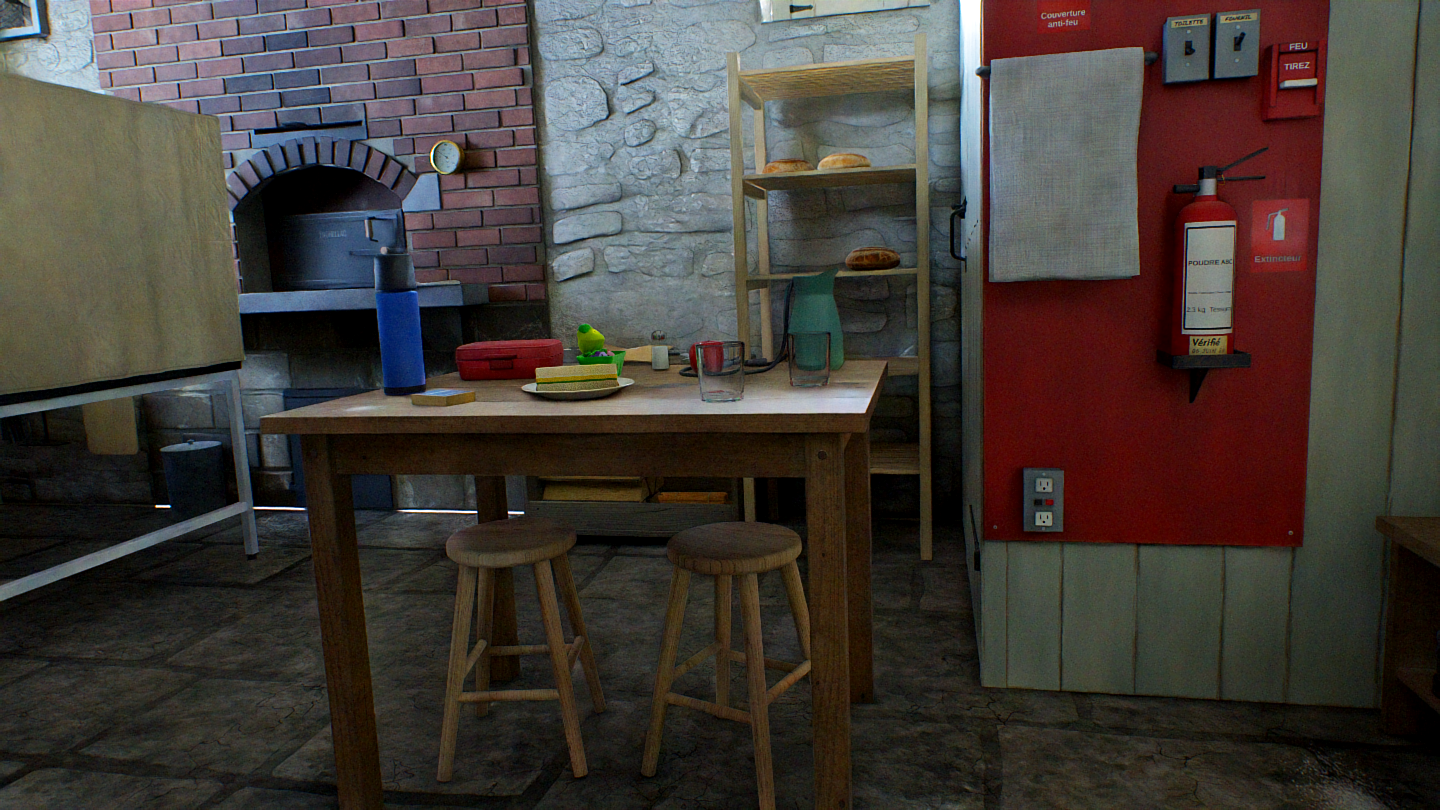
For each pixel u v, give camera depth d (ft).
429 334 12.164
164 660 8.016
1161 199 6.016
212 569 10.549
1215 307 5.688
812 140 11.020
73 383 8.400
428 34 11.833
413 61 11.903
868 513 6.436
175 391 13.493
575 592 6.435
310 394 12.951
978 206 6.609
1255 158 5.862
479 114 11.806
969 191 8.076
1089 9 5.942
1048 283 6.244
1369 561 6.127
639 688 7.060
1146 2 5.866
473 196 11.999
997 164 5.929
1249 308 5.998
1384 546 6.094
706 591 9.148
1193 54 5.721
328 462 5.103
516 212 11.901
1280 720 6.175
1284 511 6.133
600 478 10.897
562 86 11.553
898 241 10.975
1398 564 5.767
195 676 7.647
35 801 5.834
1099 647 6.597
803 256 11.211
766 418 4.384
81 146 8.552
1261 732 6.036
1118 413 6.270
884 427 11.351
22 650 8.355
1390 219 5.808
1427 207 5.753
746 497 10.122
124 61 12.823
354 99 12.149
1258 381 6.051
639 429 4.533
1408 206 5.776
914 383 11.167
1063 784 5.536
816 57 10.872
